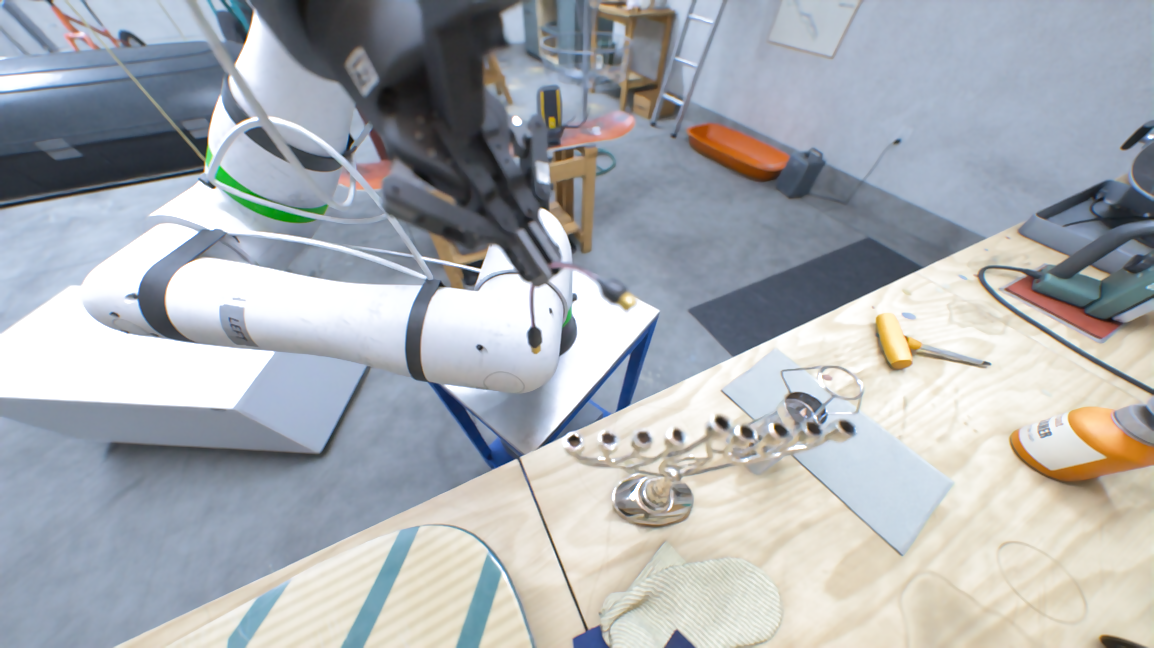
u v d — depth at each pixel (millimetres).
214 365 1045
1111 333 538
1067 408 461
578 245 2189
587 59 2353
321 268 2064
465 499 394
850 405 462
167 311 332
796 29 2394
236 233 382
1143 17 1344
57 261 2127
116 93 1324
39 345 1100
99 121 1334
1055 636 316
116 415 1057
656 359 1620
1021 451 416
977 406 463
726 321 1762
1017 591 337
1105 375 493
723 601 327
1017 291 594
